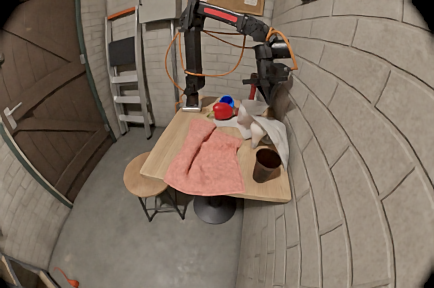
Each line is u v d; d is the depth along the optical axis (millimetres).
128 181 675
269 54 343
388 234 65
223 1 696
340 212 171
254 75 482
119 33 905
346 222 150
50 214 601
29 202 402
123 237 823
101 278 553
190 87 545
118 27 856
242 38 912
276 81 408
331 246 163
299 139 383
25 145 396
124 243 793
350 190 161
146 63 1156
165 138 501
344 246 134
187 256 804
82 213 864
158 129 1708
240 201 1125
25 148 398
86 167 1094
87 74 860
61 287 325
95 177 1143
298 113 402
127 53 983
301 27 333
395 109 79
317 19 226
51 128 627
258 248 524
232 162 437
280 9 527
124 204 1011
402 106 66
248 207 915
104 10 662
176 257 790
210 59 1086
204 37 948
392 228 63
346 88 182
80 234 733
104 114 1234
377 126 116
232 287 665
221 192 366
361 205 129
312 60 301
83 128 986
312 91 316
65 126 771
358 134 157
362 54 120
